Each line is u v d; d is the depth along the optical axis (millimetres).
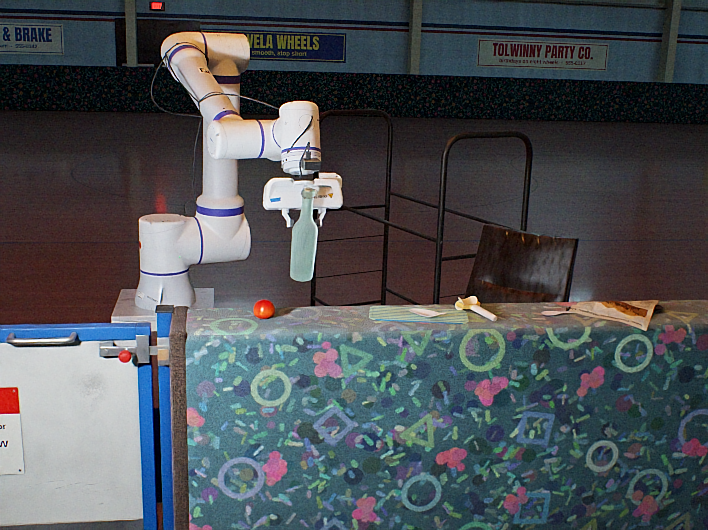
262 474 2237
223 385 2156
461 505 2358
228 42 2608
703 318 2367
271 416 2199
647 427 2391
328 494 2283
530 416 2321
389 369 2218
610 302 2396
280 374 2173
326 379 2197
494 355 2256
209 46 2577
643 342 2319
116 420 2337
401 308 2357
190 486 2212
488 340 2242
